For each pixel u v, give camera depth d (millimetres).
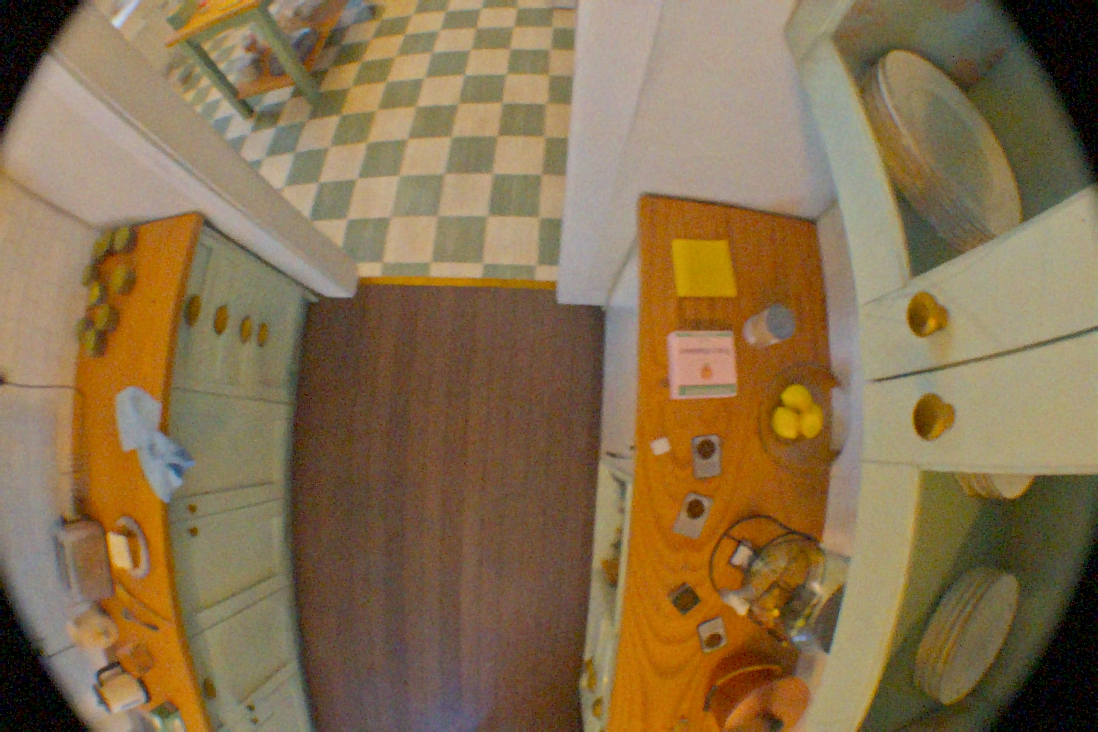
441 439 1724
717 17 413
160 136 593
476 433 1726
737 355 845
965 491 270
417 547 1656
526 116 1953
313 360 1778
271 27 1345
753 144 681
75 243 799
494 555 1650
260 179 1028
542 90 1981
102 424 832
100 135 489
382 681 1549
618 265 1385
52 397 741
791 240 884
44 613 474
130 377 853
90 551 680
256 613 1215
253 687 1064
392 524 1671
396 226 1867
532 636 1592
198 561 967
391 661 1568
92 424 831
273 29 1367
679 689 734
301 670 1519
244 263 1244
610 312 1546
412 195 1891
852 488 711
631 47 483
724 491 804
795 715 552
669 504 802
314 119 1990
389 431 1730
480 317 1797
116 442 824
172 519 877
